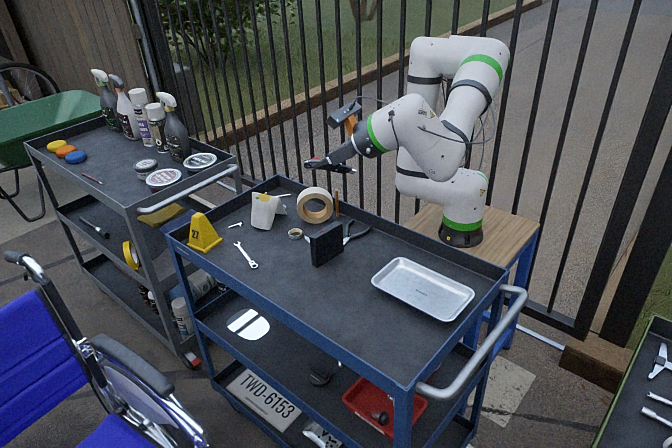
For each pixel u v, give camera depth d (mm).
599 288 1790
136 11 3054
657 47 5587
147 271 1712
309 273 1324
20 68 3918
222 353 2142
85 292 2527
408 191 1625
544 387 1918
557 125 3952
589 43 5857
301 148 3831
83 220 2204
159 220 2180
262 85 2582
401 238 1425
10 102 3467
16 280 2637
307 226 1511
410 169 1585
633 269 1737
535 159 3489
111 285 2364
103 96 2132
